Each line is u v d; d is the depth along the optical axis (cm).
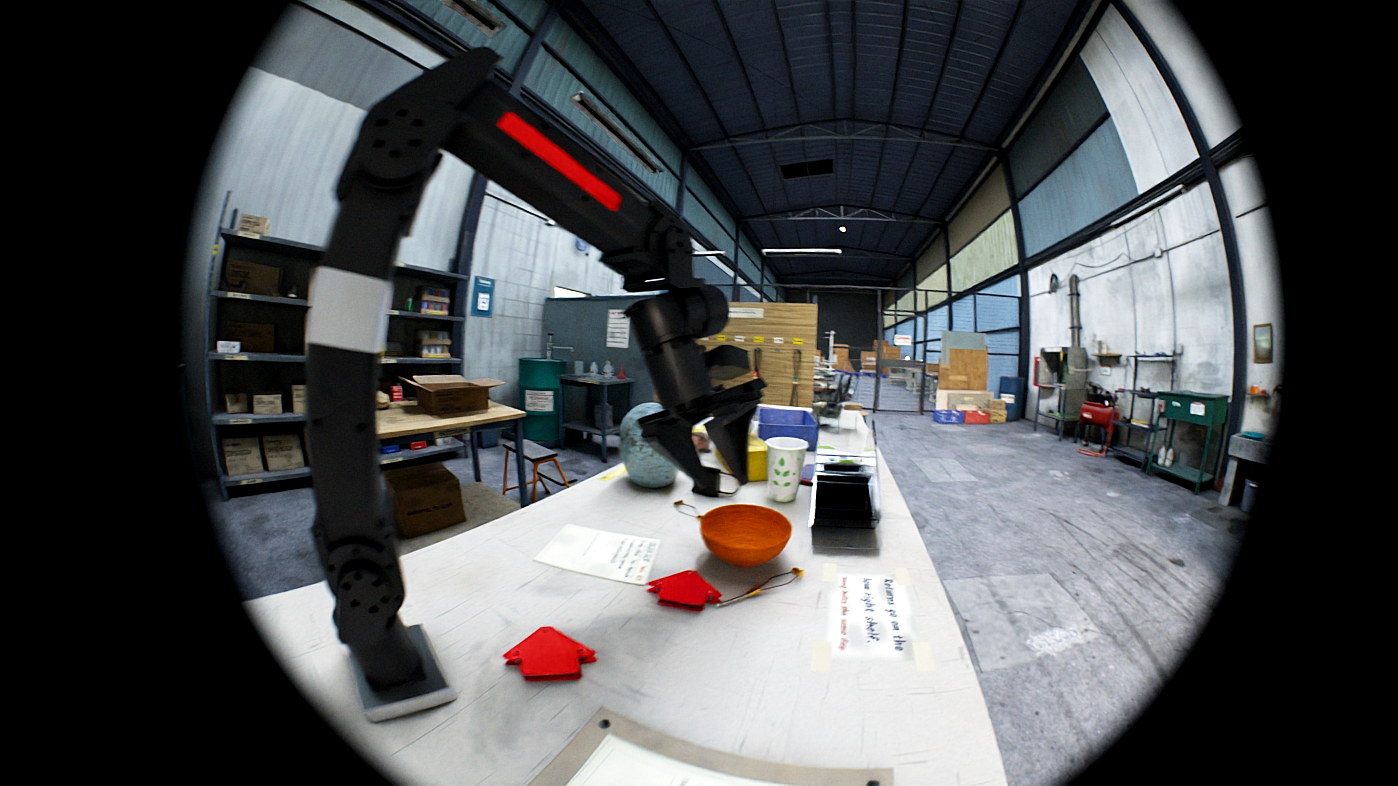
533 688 13.0
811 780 7.3
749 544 40.4
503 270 324.6
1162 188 119.7
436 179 218.5
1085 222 298.8
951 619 21.5
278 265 76.9
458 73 11.4
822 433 109.8
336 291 8.8
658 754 9.5
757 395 27.8
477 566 25.5
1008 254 583.9
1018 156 467.1
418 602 15.9
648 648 21.0
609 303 363.2
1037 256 453.5
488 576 24.7
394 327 197.6
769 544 39.2
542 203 22.5
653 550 38.0
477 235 282.5
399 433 81.5
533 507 43.4
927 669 15.9
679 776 7.7
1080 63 185.0
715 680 17.9
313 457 7.0
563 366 342.8
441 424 102.5
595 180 23.6
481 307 297.4
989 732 6.8
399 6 88.7
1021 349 519.3
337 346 9.0
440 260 241.9
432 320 239.2
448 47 165.9
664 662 19.5
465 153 16.4
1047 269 431.2
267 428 61.6
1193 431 91.0
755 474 66.0
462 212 258.2
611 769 7.4
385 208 11.0
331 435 8.3
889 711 12.6
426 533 93.4
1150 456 136.0
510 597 22.8
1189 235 96.0
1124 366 229.5
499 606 20.9
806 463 78.4
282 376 85.2
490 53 12.6
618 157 512.5
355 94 100.7
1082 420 288.6
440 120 11.5
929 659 17.0
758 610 27.6
